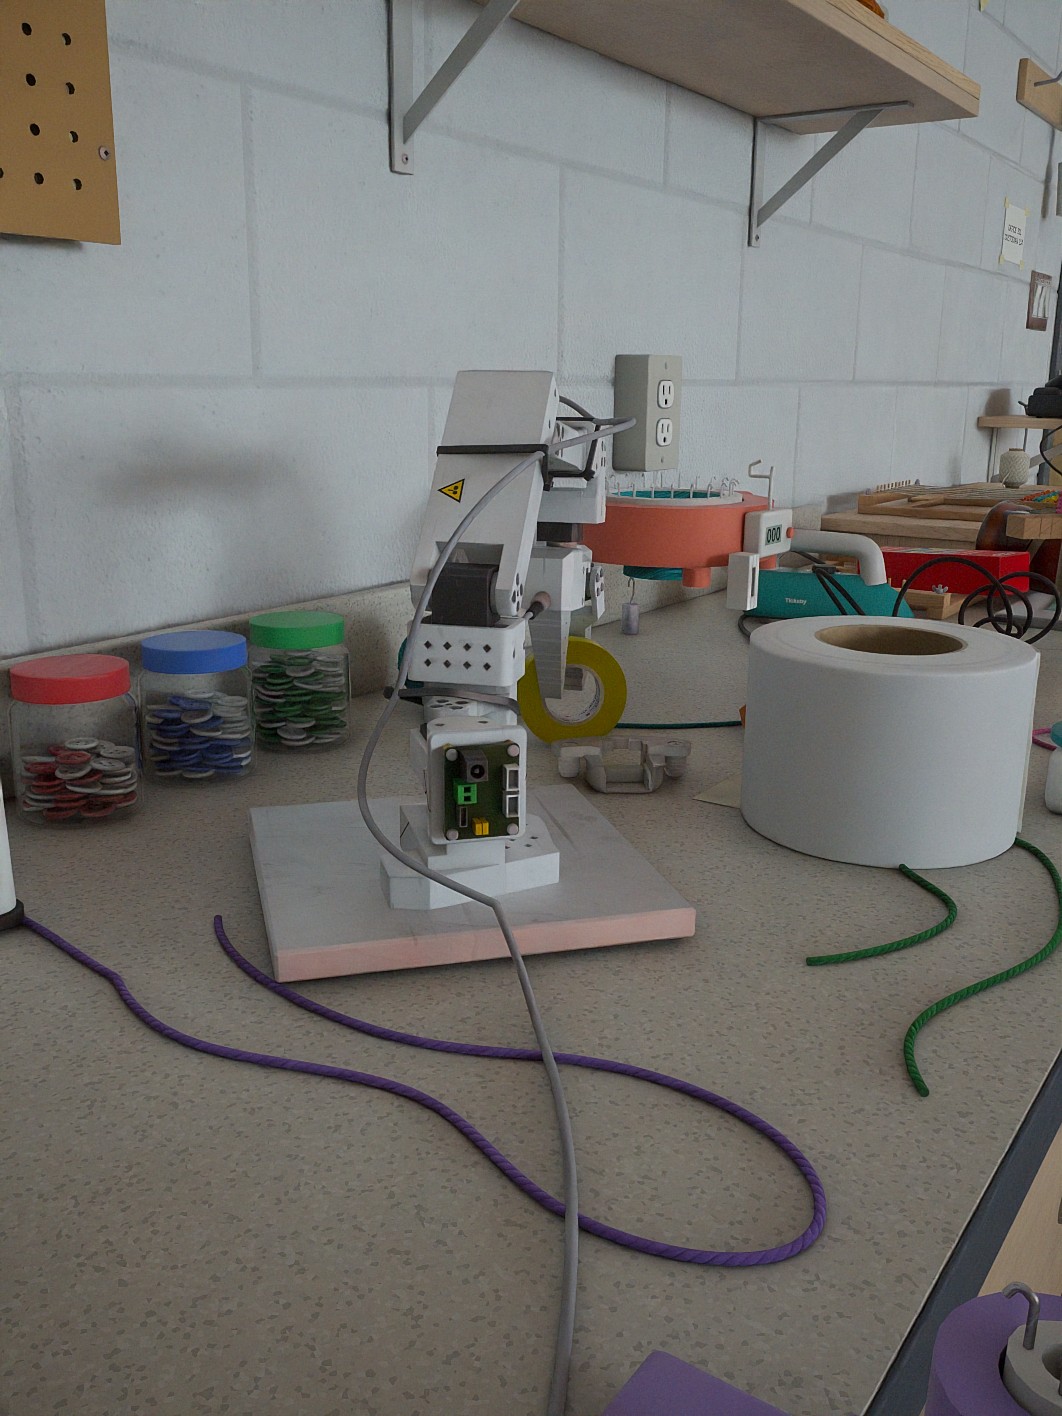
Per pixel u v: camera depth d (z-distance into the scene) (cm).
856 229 179.4
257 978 52.8
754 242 152.2
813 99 138.6
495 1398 31.5
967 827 65.7
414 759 61.3
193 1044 47.5
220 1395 31.5
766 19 108.0
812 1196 39.4
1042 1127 45.5
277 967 51.9
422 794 76.9
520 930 54.4
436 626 61.5
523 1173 40.4
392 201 100.1
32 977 53.1
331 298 96.2
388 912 55.7
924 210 201.3
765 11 105.7
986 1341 24.1
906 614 129.1
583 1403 31.4
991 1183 40.3
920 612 139.1
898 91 134.3
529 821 62.9
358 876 59.7
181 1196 39.1
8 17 68.5
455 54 95.0
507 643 61.0
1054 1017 50.7
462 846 56.6
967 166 215.6
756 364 159.2
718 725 92.4
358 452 101.2
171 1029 48.3
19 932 57.4
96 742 73.9
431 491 64.1
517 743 55.6
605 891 58.2
